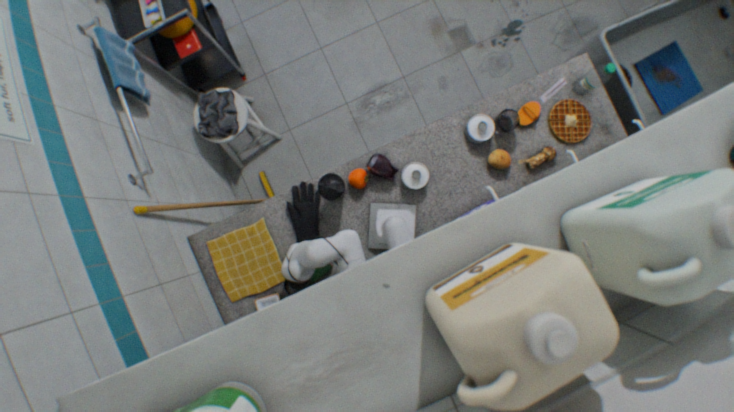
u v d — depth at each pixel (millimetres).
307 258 1056
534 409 487
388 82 2428
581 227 554
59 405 643
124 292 1024
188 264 1445
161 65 1959
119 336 928
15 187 792
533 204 632
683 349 455
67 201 950
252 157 2436
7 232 725
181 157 1818
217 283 1506
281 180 2424
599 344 398
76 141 1085
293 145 2431
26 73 961
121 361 895
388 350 629
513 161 1490
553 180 632
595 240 525
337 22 2455
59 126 1031
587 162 632
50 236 844
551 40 2407
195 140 2103
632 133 1566
